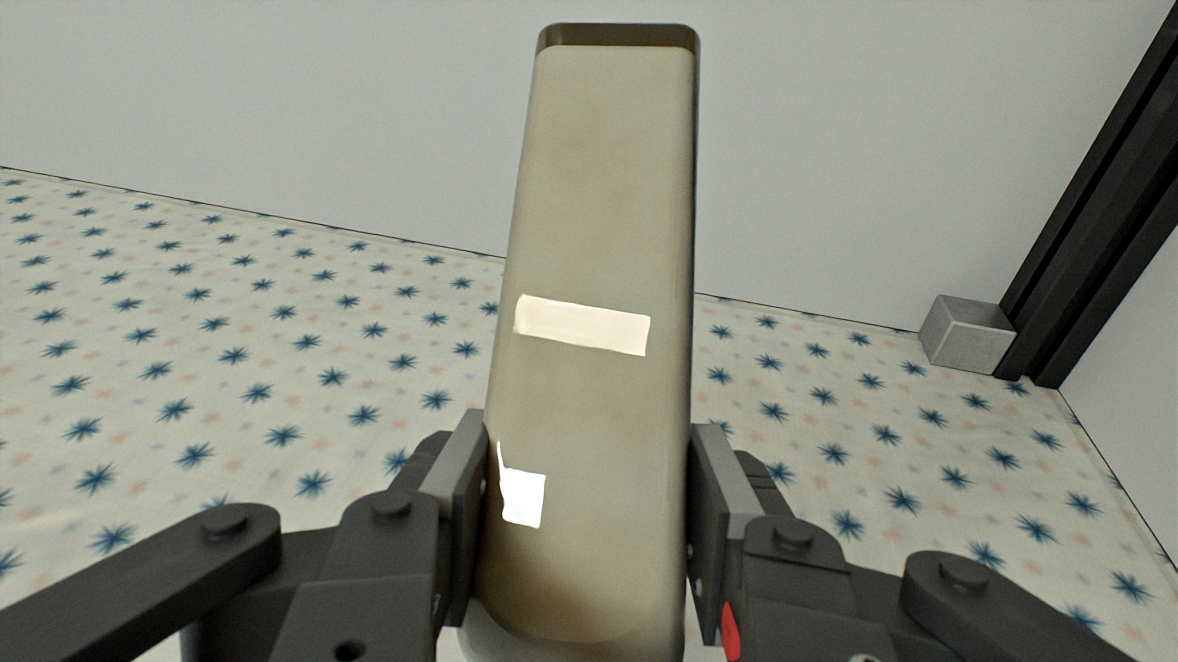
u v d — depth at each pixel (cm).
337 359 36.1
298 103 43.8
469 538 9.3
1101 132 33.8
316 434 31.3
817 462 32.4
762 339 41.3
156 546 6.8
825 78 35.6
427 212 46.6
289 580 7.1
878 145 37.0
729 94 37.2
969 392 38.4
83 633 5.5
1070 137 34.5
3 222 45.8
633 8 35.7
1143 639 25.7
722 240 42.7
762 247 42.3
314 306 40.3
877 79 35.0
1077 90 33.2
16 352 34.4
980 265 39.7
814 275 42.7
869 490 31.1
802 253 41.9
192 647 7.0
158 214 48.7
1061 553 28.9
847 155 37.7
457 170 44.1
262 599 7.0
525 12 37.1
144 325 37.3
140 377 33.6
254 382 34.0
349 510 7.8
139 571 6.4
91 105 47.8
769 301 44.6
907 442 34.2
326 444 30.8
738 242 42.5
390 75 41.1
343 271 44.1
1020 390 39.0
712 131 38.6
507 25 37.7
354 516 7.7
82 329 36.5
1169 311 31.8
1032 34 32.3
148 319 37.8
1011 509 30.9
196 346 36.1
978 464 33.3
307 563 7.5
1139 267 33.9
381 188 46.3
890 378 38.9
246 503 7.8
